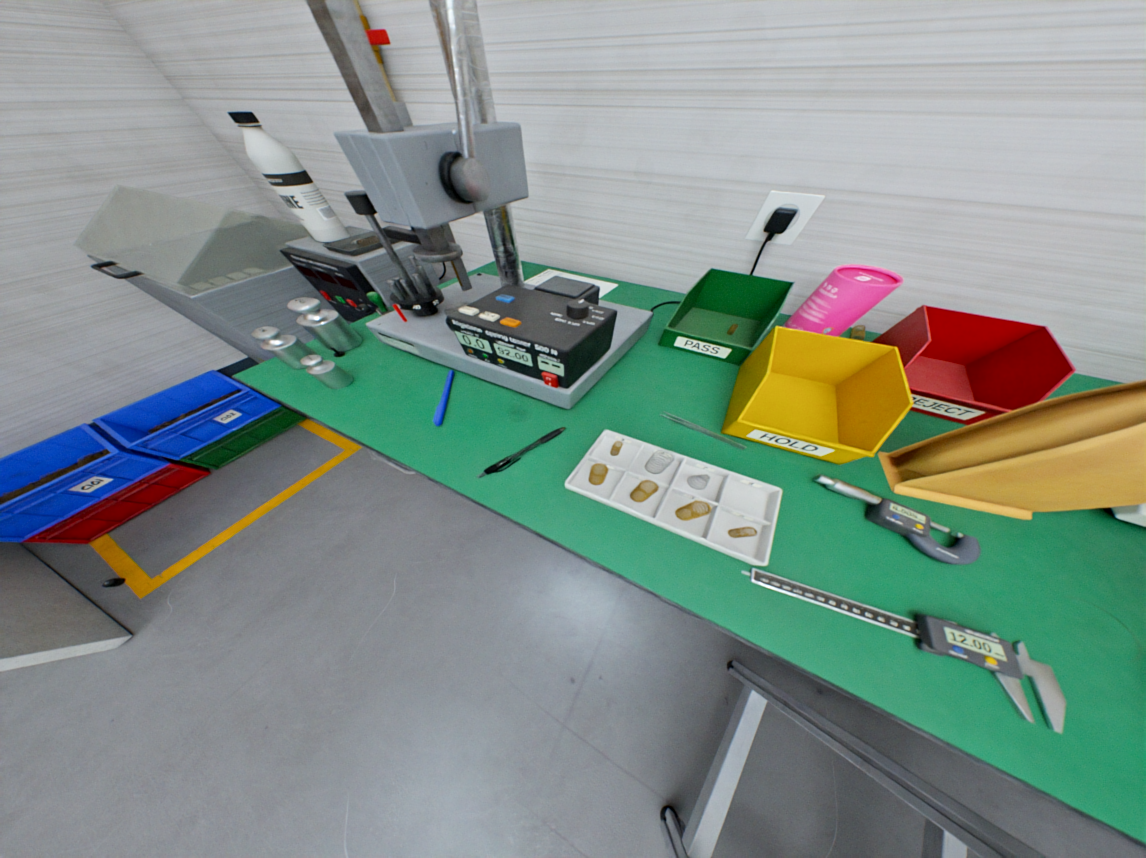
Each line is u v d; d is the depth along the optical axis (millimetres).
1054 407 238
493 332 331
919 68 324
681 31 373
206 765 674
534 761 678
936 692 225
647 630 841
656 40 388
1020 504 301
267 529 1034
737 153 443
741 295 549
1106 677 231
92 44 718
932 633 239
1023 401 369
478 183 292
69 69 713
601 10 387
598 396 441
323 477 1172
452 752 687
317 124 724
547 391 388
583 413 418
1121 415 202
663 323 577
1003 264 420
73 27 692
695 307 612
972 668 235
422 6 460
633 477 345
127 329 992
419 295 462
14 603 775
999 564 286
